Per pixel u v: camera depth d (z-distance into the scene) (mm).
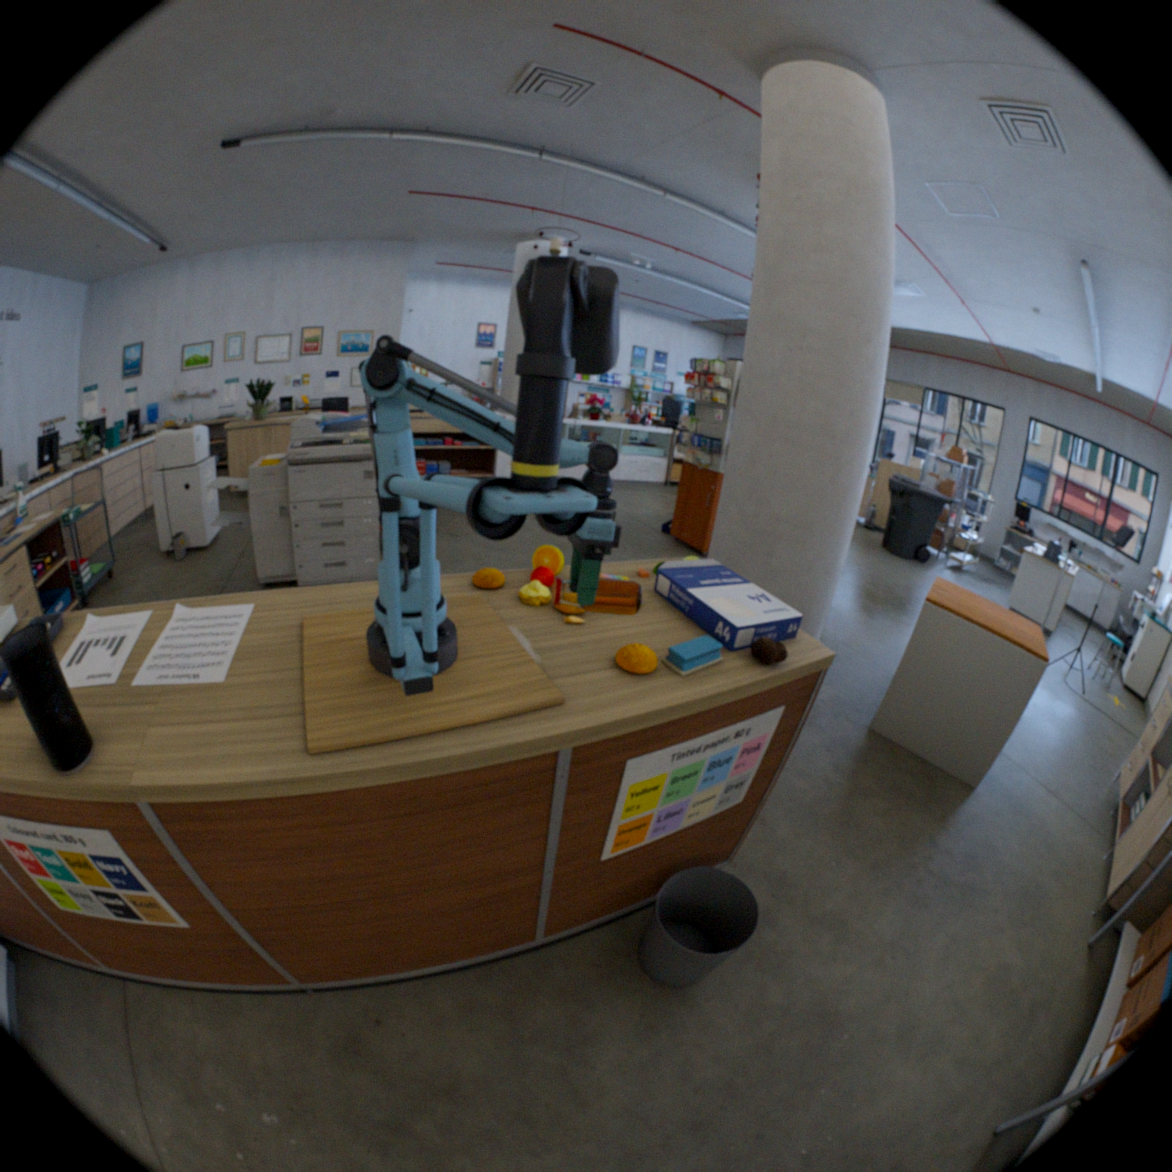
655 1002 905
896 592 4261
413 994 843
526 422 251
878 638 3164
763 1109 542
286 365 6626
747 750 960
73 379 4069
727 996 910
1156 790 682
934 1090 391
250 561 3121
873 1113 413
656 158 3333
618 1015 866
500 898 813
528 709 691
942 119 1121
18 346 2062
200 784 427
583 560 696
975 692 1637
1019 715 1443
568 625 961
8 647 258
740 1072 670
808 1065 647
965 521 7313
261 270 5538
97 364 4413
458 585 1074
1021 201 1411
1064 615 4717
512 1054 729
